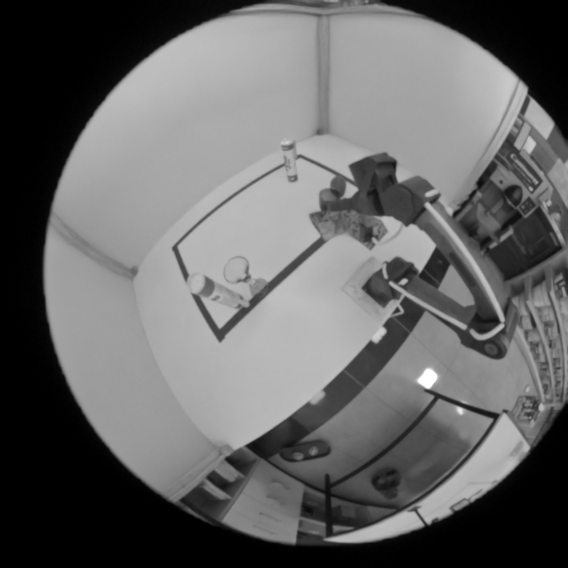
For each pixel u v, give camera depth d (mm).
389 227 608
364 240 369
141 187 368
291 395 397
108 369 135
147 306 481
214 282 335
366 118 668
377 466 720
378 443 848
